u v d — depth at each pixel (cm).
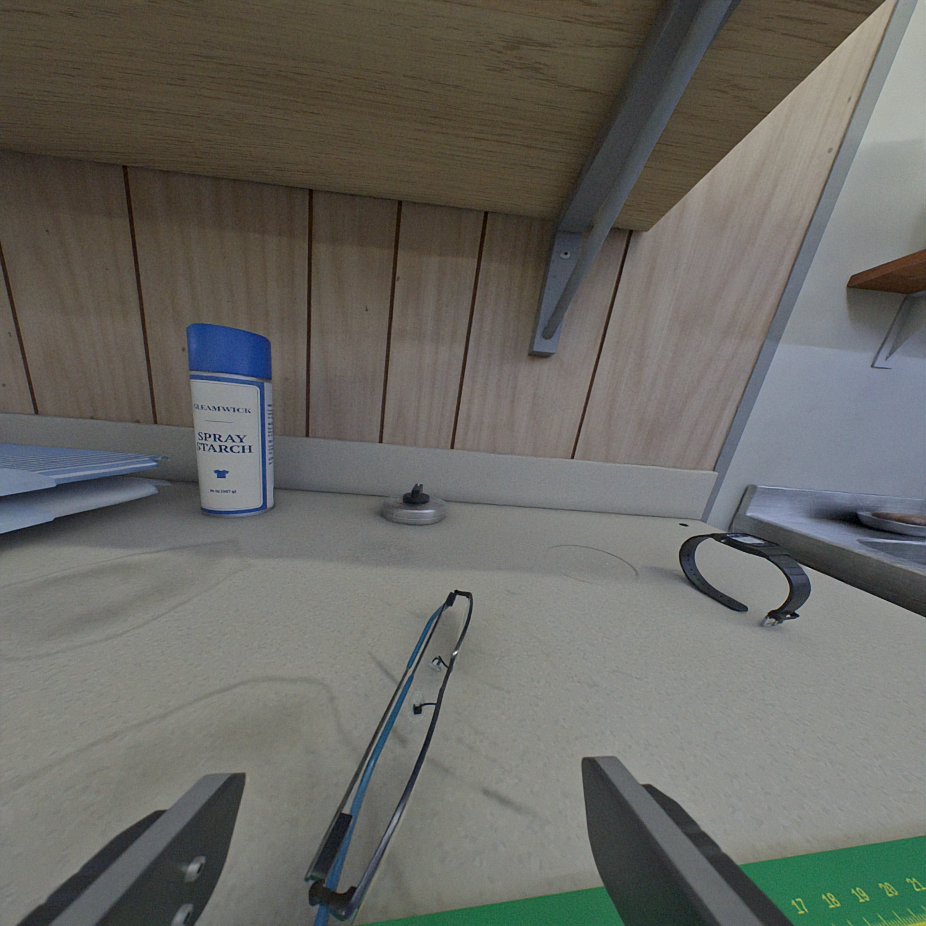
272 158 31.3
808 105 35.1
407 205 36.5
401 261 38.1
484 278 38.9
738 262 39.3
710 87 21.5
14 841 8.2
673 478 44.7
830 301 40.9
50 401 41.4
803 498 47.0
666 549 33.6
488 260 38.4
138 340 39.6
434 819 9.5
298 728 11.8
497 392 42.9
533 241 37.9
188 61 22.9
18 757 10.1
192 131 29.0
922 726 14.3
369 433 43.9
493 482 44.0
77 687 12.6
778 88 21.2
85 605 17.2
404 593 21.1
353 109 25.4
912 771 12.2
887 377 44.0
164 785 9.7
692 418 44.8
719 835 9.7
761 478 47.7
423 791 10.1
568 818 9.8
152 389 41.5
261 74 23.3
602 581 25.3
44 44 22.6
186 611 17.5
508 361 41.8
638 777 11.1
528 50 20.3
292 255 37.6
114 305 38.5
